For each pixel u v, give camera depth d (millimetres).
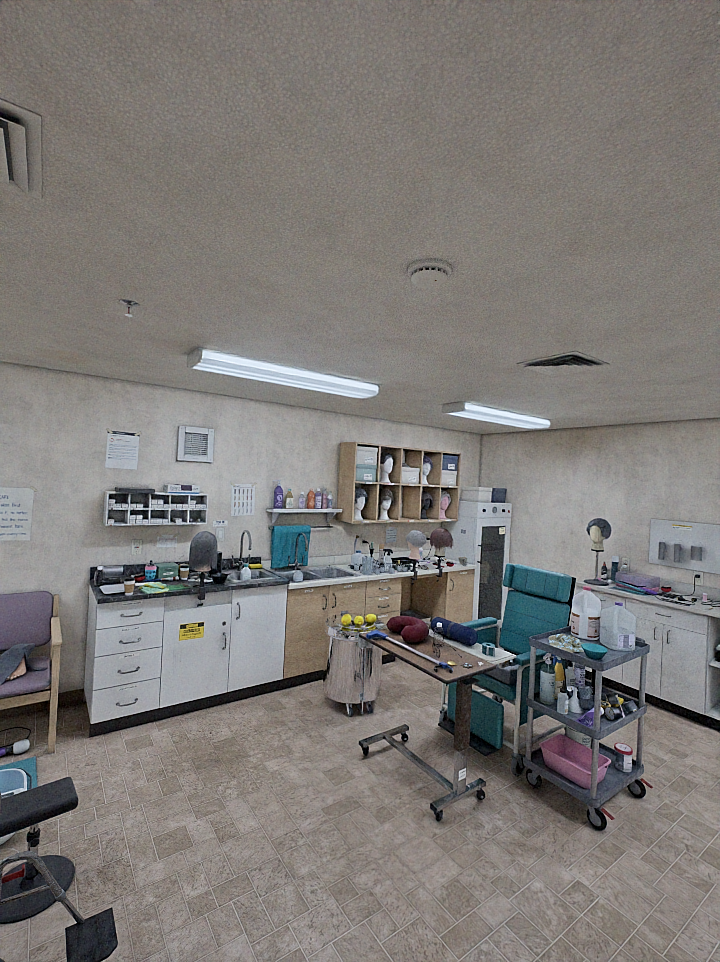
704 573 3779
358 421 4658
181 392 3642
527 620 3259
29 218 1224
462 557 4965
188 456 3661
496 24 650
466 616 4844
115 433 3376
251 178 1014
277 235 1249
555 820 2347
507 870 2026
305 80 757
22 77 778
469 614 4872
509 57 698
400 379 2925
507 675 2793
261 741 2916
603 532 4060
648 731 3274
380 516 4629
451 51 693
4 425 2998
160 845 2069
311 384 2854
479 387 3047
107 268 1508
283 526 4126
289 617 3620
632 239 1182
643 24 640
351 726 3146
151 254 1395
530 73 724
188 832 2151
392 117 825
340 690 3284
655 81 727
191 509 3539
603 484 4491
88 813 2238
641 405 3391
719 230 1123
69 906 1511
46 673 2772
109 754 2707
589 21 639
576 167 929
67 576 3223
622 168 925
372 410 4273
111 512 3368
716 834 2305
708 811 2471
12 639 2948
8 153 964
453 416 4398
